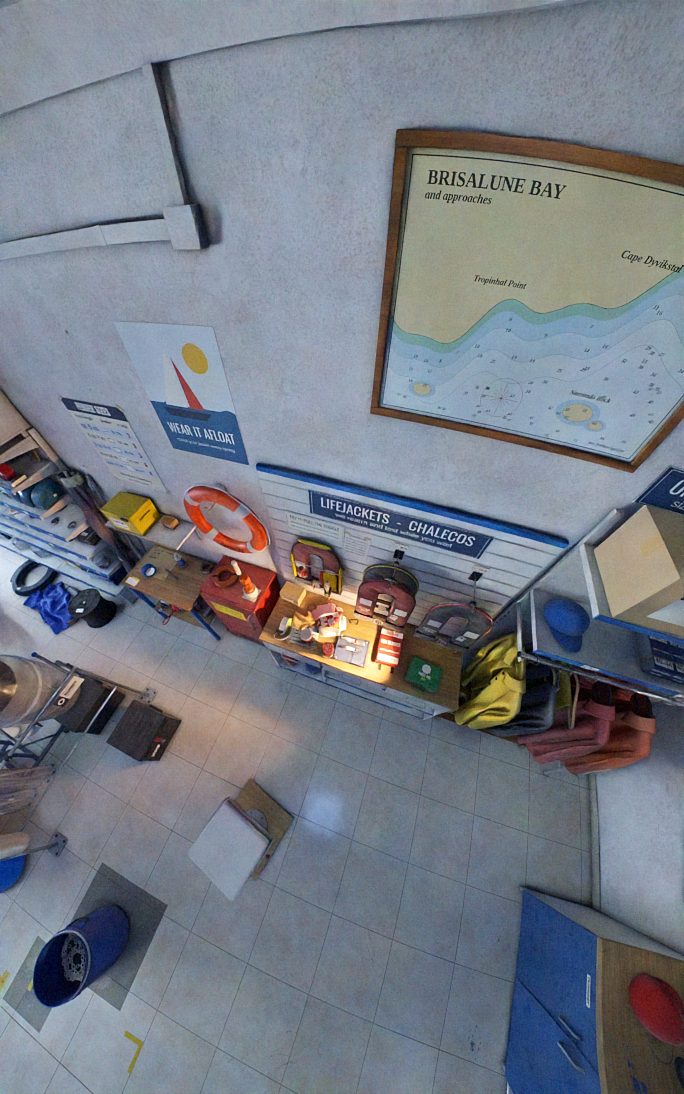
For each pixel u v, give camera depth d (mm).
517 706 1349
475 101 426
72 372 1355
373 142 522
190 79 496
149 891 1839
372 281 732
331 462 1274
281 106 509
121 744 2132
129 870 1903
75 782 2213
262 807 2153
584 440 837
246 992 1548
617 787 1957
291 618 2185
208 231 747
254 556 2247
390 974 1606
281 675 2778
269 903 1830
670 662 1098
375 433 1091
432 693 1871
